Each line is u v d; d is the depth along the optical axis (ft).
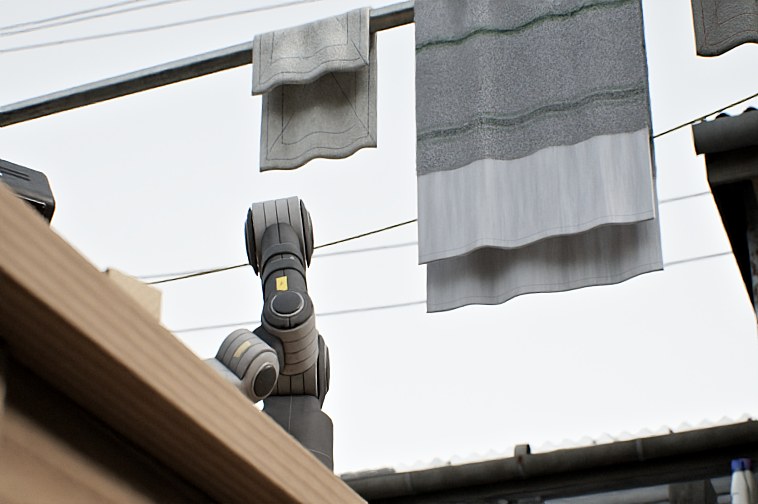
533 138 6.141
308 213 4.145
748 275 14.993
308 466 2.634
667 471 16.838
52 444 2.071
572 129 6.078
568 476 17.276
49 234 1.876
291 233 4.038
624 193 5.884
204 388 2.261
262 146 6.787
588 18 6.210
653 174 5.975
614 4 6.205
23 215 1.822
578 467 17.052
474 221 6.078
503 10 6.426
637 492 20.968
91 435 2.178
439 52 6.450
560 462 17.046
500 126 6.224
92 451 2.175
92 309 1.959
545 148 6.082
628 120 5.998
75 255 1.933
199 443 2.303
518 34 6.368
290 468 2.552
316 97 6.766
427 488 17.658
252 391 3.604
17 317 1.884
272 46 6.831
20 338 1.943
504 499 17.869
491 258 6.172
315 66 6.682
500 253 6.161
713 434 16.432
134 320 2.069
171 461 2.378
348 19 6.715
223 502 2.570
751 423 16.291
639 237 5.904
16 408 1.994
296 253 3.937
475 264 6.154
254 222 4.074
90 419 2.181
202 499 2.509
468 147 6.223
